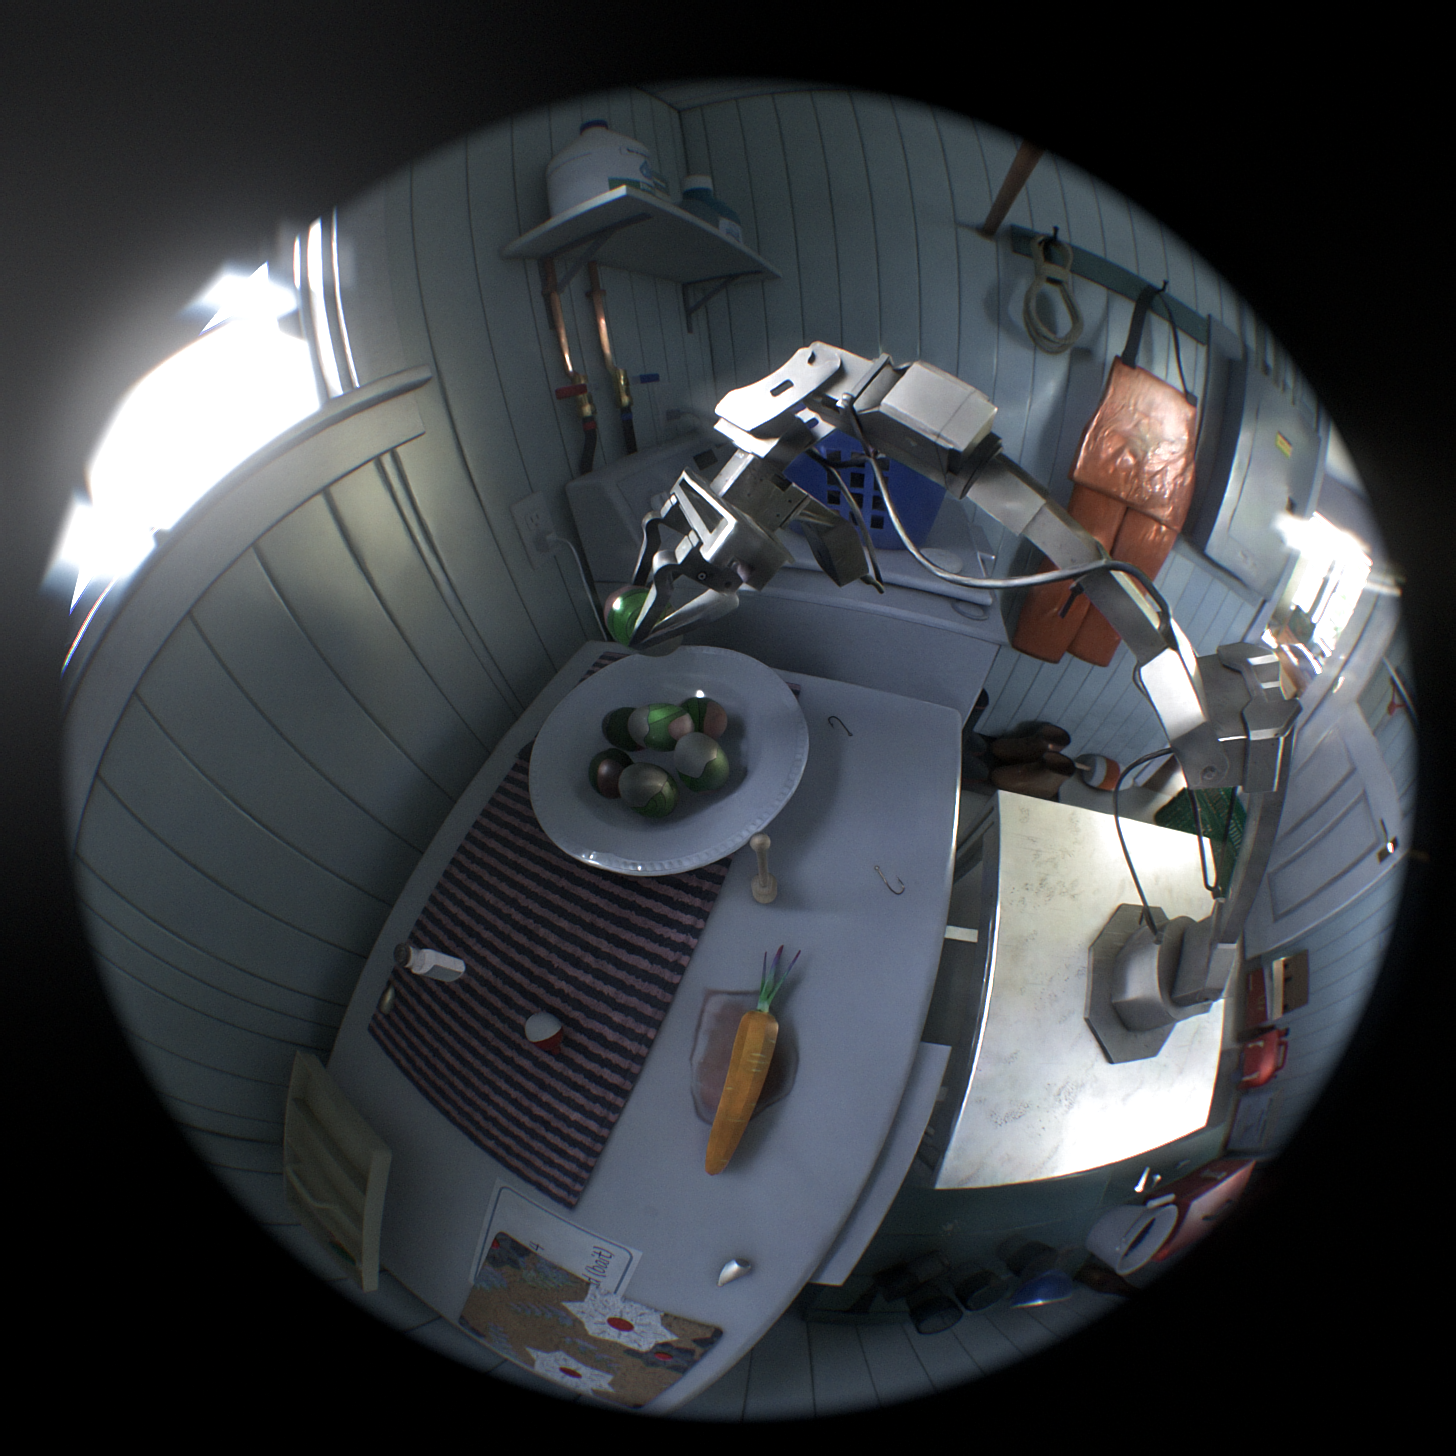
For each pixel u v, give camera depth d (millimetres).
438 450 291
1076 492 574
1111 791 1183
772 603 543
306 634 228
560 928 303
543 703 489
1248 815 107
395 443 227
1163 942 207
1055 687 1102
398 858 395
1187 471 317
